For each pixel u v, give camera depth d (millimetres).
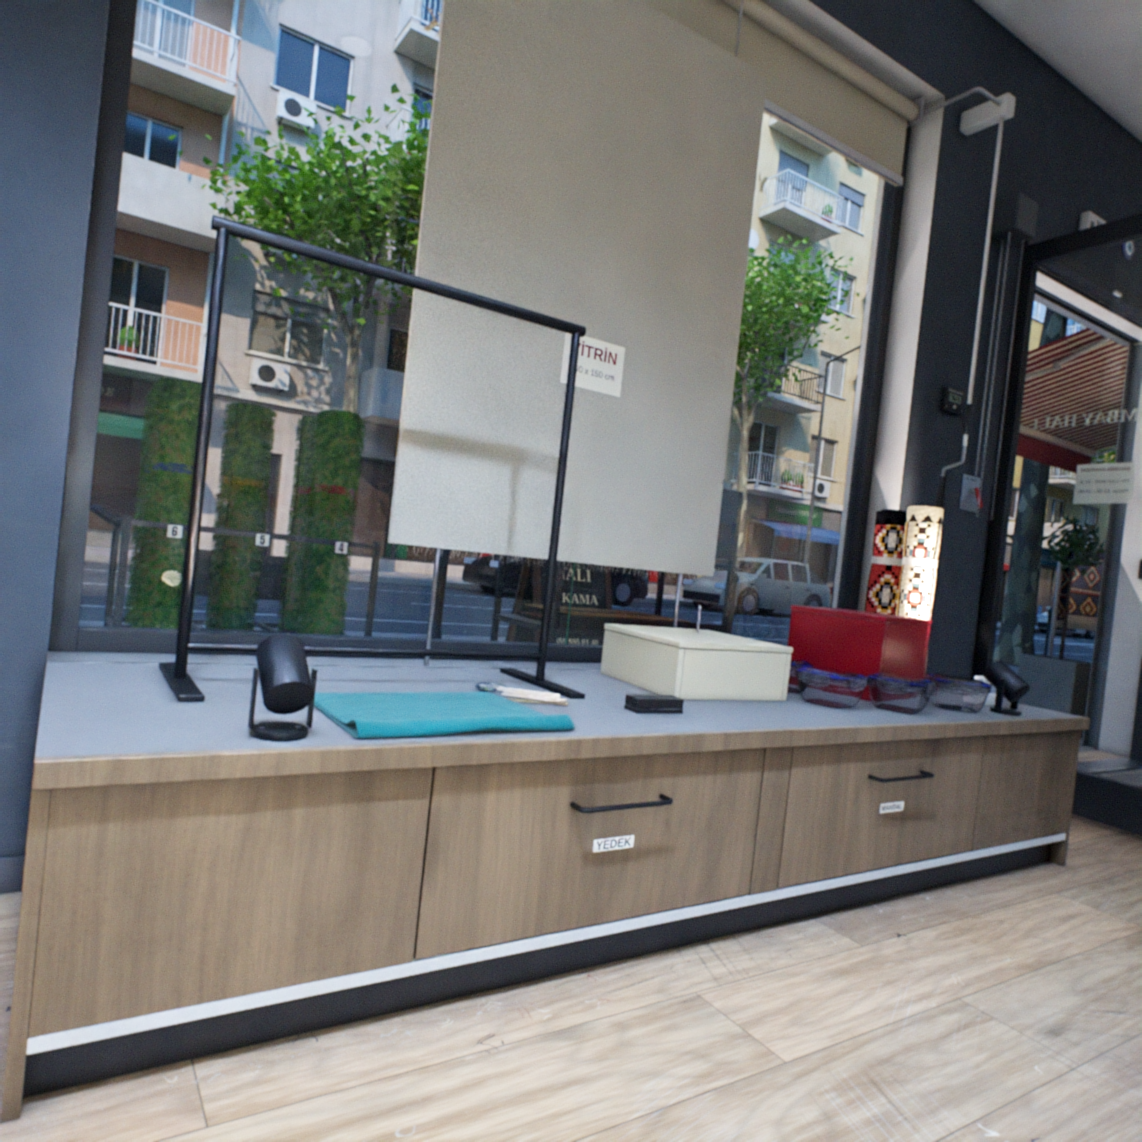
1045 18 3016
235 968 1096
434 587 1986
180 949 1057
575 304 2146
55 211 1498
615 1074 1177
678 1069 1204
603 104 2149
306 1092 1070
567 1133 1045
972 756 2054
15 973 958
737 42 2392
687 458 2396
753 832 1633
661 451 2341
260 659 1171
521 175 2032
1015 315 3129
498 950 1323
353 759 1145
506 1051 1204
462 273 1965
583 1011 1333
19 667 1519
